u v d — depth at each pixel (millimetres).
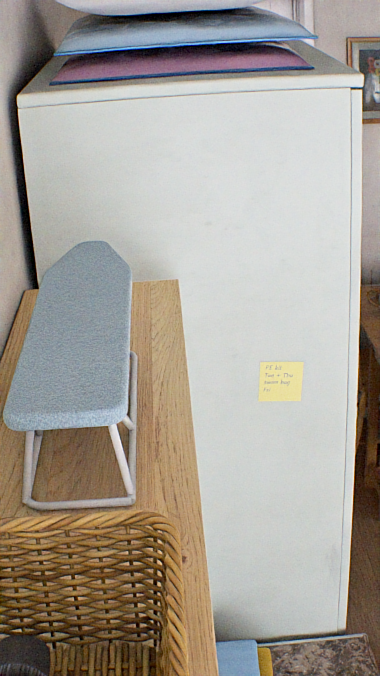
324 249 1434
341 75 1311
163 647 601
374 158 3837
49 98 1306
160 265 1434
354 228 1422
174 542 594
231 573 1710
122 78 1365
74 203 1383
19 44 1473
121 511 631
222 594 1732
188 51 1418
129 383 1077
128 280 1074
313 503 1647
